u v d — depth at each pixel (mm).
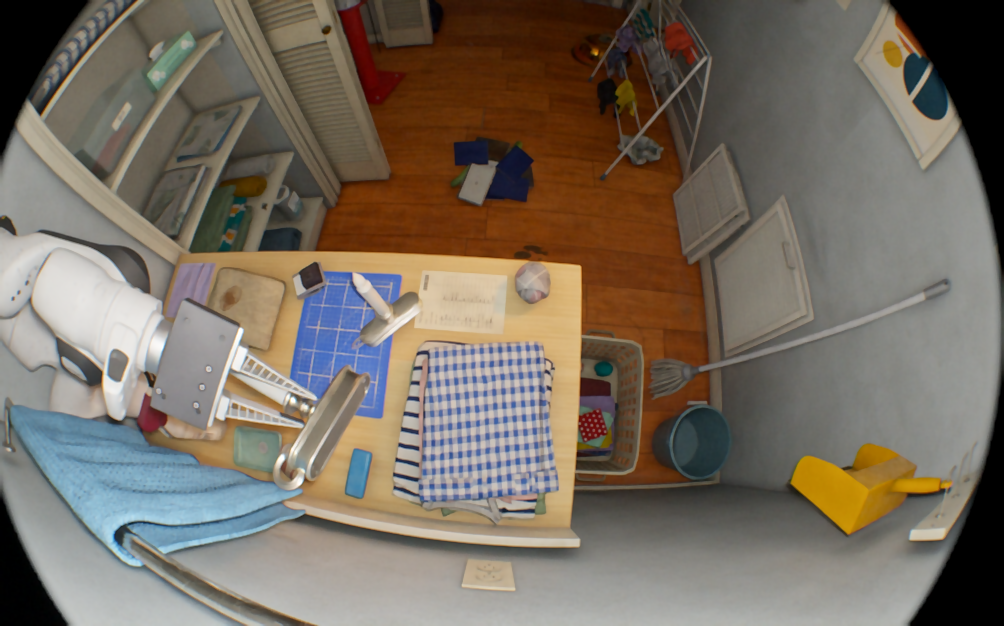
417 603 343
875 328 624
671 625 274
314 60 1105
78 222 430
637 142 1956
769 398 1133
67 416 235
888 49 276
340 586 349
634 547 590
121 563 177
